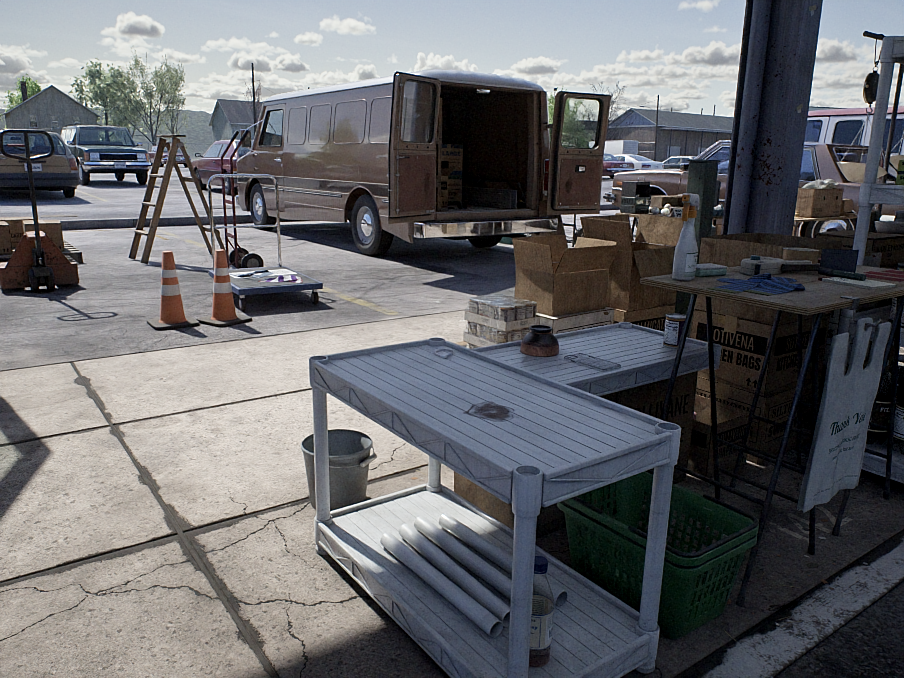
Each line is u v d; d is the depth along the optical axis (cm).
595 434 134.2
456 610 152.2
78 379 330.0
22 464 238.9
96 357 366.0
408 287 582.8
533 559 117.6
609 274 358.8
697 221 339.5
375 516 191.7
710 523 171.6
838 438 166.0
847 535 202.9
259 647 152.3
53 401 300.1
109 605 165.1
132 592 170.3
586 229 363.1
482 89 703.3
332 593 171.6
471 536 176.1
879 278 193.7
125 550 188.3
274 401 305.8
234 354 376.8
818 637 158.6
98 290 545.3
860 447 174.9
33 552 186.4
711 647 154.7
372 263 712.0
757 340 243.7
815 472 164.6
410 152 619.7
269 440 263.7
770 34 303.0
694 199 179.3
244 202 1044.0
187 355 373.2
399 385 161.0
